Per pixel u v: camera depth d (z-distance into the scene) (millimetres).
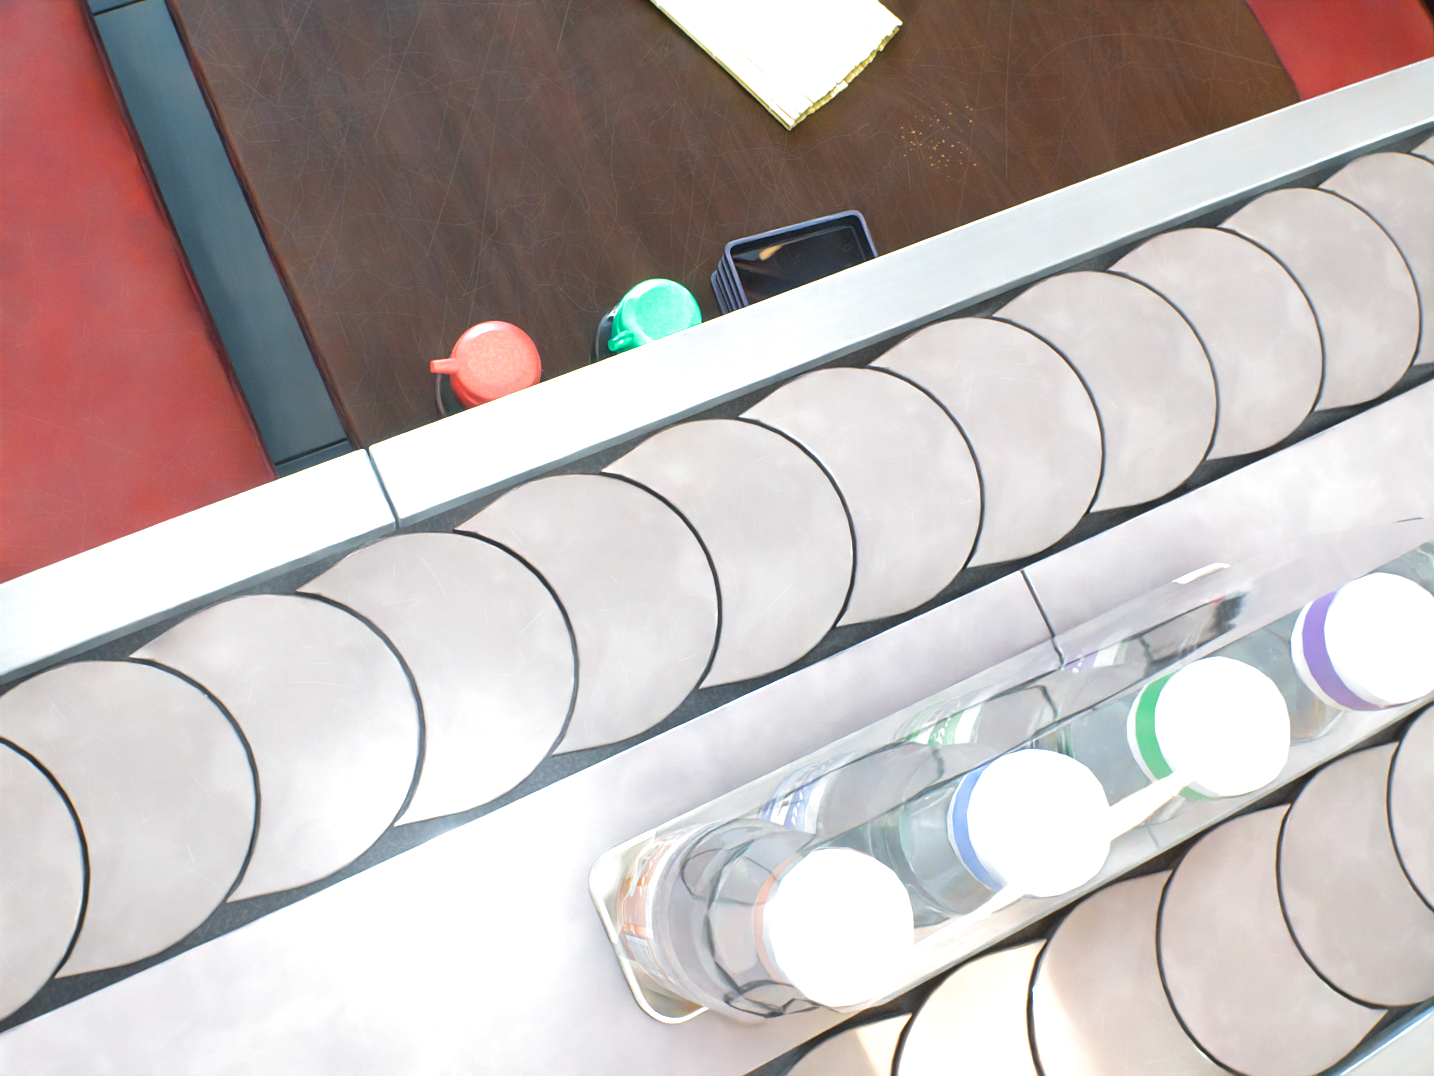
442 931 473
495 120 887
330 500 498
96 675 473
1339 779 558
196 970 455
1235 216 610
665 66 921
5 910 450
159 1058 446
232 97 855
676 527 526
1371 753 564
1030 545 554
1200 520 568
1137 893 530
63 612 471
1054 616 545
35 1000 454
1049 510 559
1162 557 560
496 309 859
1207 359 593
